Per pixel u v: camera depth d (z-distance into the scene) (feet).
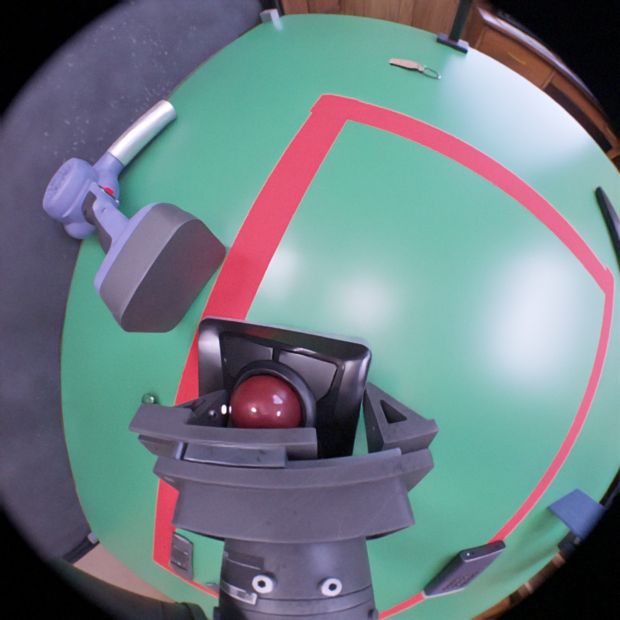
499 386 0.421
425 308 0.463
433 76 0.452
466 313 0.446
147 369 0.569
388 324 0.475
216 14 0.377
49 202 0.320
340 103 0.503
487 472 0.406
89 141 0.444
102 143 0.509
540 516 0.310
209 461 0.210
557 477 0.325
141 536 0.607
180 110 0.608
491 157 0.428
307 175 0.511
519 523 0.338
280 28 0.572
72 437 0.683
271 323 0.513
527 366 0.406
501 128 0.413
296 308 0.506
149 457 0.571
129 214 0.608
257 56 0.571
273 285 0.515
